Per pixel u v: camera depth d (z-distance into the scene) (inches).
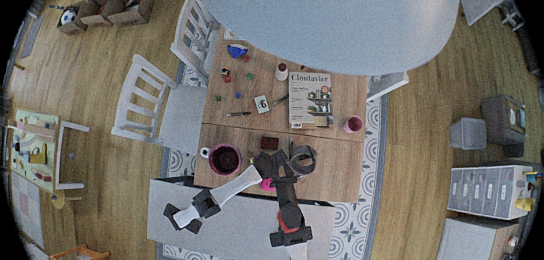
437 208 74.58
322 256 44.31
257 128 47.59
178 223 38.55
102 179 74.36
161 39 81.05
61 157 74.85
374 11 6.18
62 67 79.84
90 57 80.29
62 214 71.74
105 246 71.05
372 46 7.29
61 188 59.86
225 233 44.70
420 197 75.12
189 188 45.67
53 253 68.68
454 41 83.47
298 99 47.75
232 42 49.76
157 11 82.70
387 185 75.62
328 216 45.36
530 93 82.42
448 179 75.95
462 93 80.36
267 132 47.52
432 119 78.67
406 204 74.82
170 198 45.34
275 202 45.61
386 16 6.28
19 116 56.95
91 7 76.89
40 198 71.98
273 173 29.56
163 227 44.54
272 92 48.49
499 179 48.41
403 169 76.32
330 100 48.28
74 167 74.54
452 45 83.13
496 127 67.12
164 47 80.62
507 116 61.70
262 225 45.02
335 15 6.55
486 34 85.38
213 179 46.29
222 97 48.26
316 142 47.41
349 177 46.65
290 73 48.25
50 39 82.04
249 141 47.27
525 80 83.32
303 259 28.28
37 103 77.61
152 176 75.00
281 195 29.36
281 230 29.07
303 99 47.84
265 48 8.46
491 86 81.43
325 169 46.79
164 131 58.87
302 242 28.76
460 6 86.74
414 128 78.12
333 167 46.86
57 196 62.05
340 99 48.52
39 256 60.29
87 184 73.91
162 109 77.79
